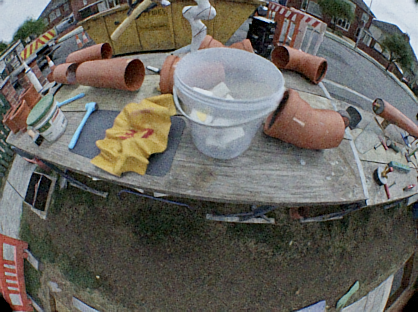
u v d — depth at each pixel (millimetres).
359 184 313
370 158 498
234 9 1590
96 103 436
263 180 332
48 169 1052
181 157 361
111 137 372
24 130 399
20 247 440
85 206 963
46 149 362
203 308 632
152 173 335
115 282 675
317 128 296
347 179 325
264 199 308
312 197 305
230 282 745
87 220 909
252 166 351
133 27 1856
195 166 349
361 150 524
